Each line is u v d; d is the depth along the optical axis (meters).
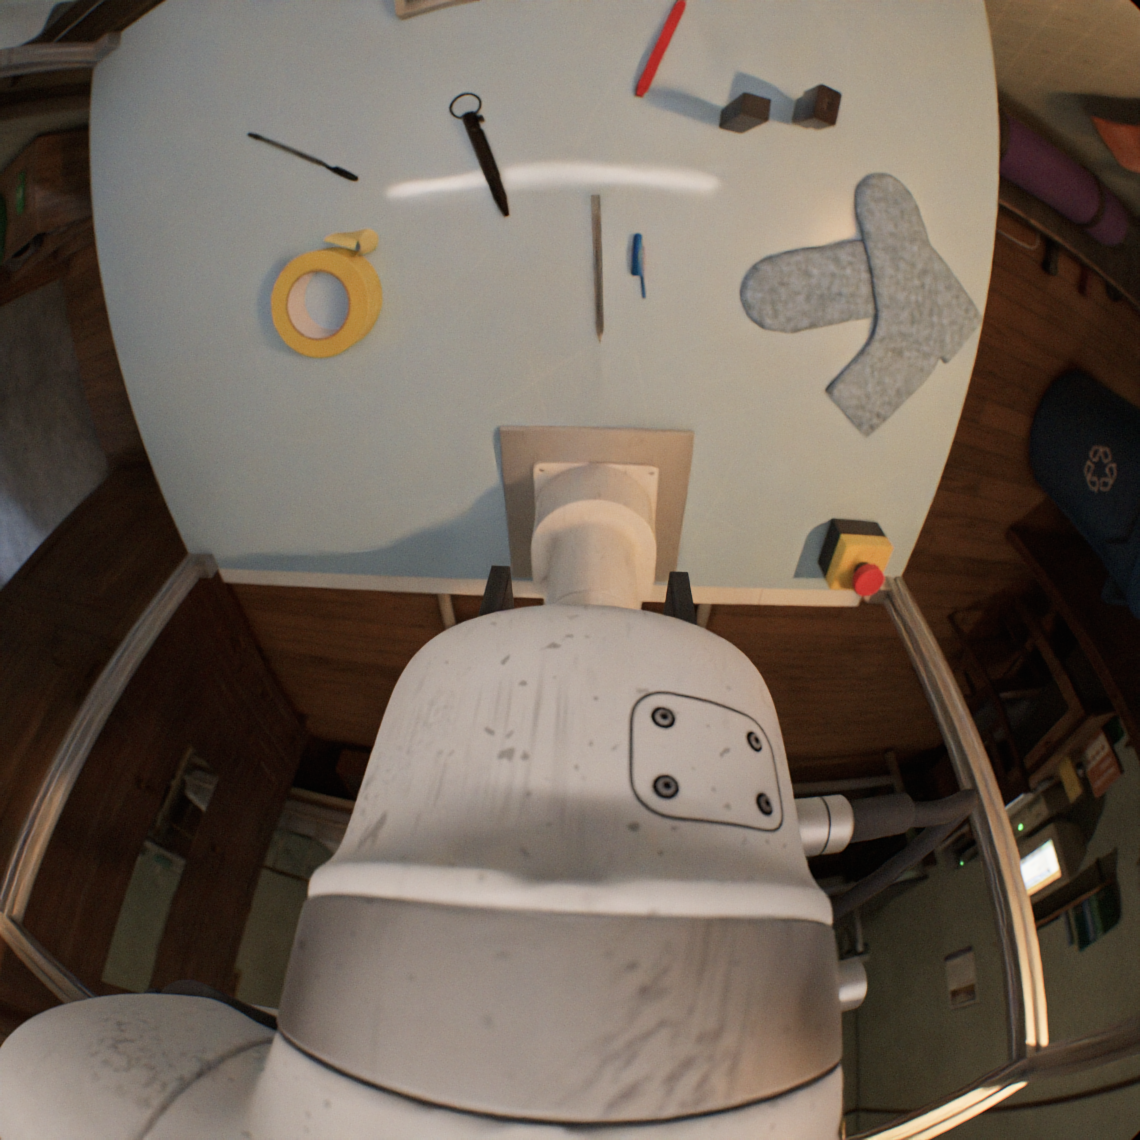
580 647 0.077
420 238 0.393
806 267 0.374
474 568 0.642
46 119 0.249
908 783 2.462
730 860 0.052
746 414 0.486
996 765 1.278
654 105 0.298
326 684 2.319
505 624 0.084
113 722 1.087
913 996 1.998
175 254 0.376
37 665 0.769
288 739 2.243
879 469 0.504
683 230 0.376
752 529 0.574
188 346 0.454
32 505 1.723
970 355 0.396
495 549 0.620
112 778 1.040
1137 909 0.635
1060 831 1.190
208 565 0.651
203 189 0.331
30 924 0.502
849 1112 1.722
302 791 2.321
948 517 1.464
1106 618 1.030
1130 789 0.999
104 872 0.891
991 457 1.288
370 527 0.612
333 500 0.589
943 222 0.312
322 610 1.978
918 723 2.268
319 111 0.295
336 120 0.305
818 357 0.436
